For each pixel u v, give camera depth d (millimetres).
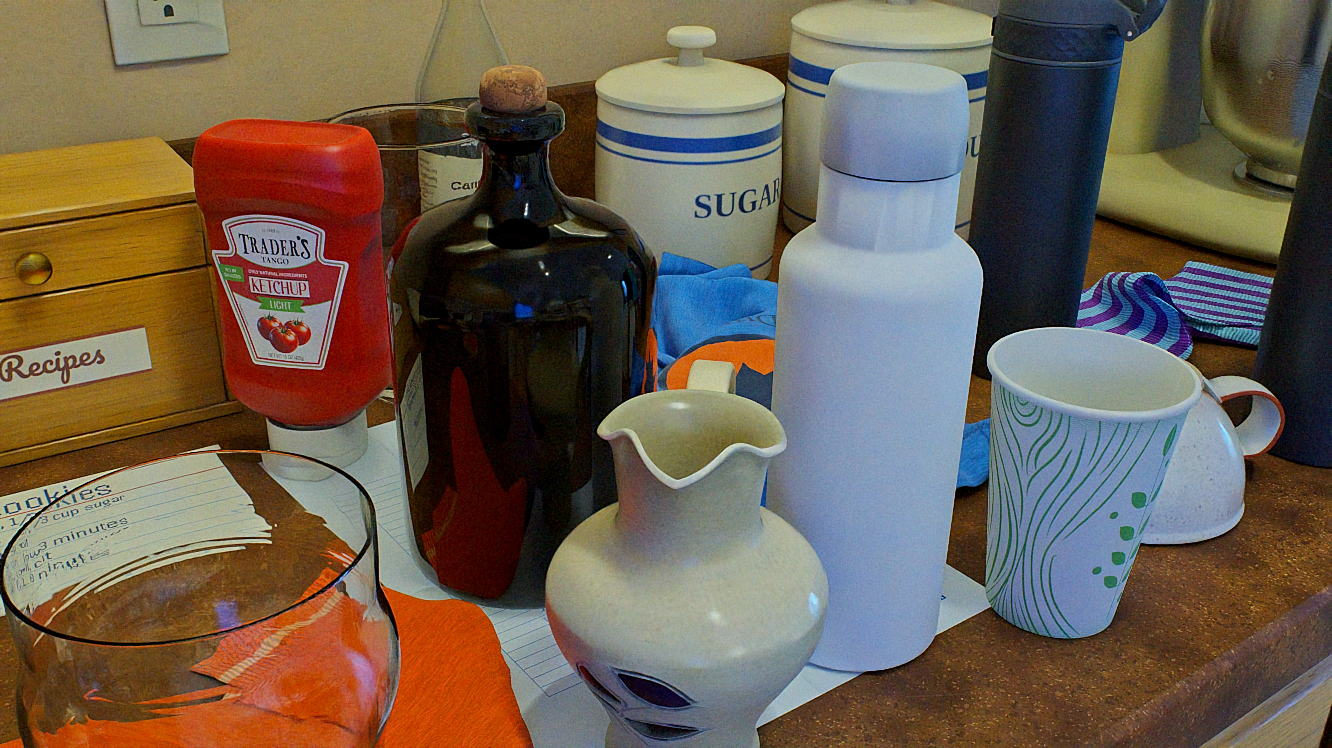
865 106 415
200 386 667
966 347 449
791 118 928
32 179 635
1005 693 486
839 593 478
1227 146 1078
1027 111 667
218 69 811
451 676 472
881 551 469
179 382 660
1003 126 680
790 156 938
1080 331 527
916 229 429
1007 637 518
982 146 702
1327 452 644
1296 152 908
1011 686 490
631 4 981
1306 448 647
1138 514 490
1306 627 540
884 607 480
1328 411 635
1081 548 493
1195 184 975
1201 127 1135
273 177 560
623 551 401
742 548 398
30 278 588
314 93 855
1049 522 491
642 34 997
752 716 413
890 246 430
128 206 614
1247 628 526
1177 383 501
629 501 394
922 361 437
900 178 419
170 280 638
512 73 471
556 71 962
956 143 422
